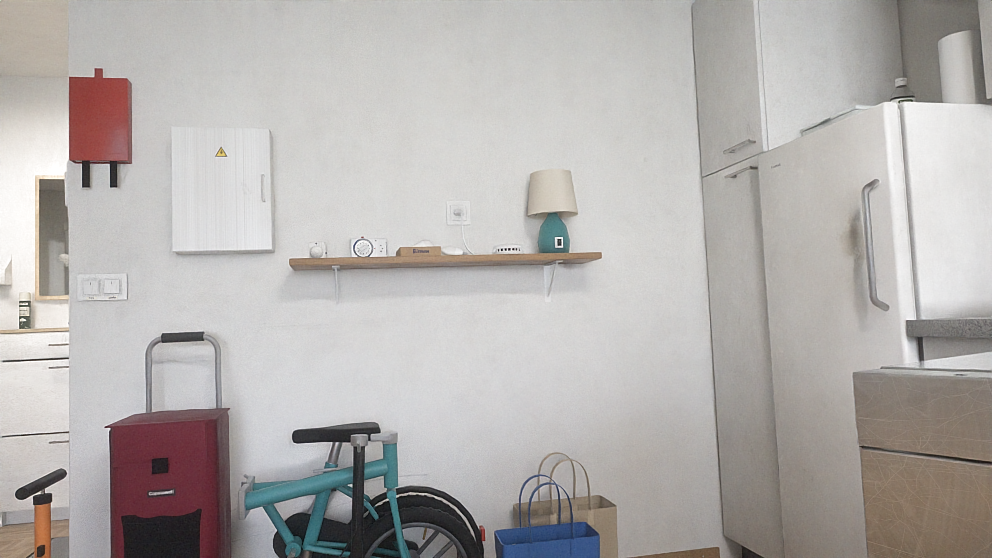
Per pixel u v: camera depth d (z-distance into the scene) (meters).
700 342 2.627
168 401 2.215
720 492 2.600
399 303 2.394
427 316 2.412
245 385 2.268
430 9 2.493
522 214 2.512
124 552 1.802
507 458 2.436
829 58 2.346
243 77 2.337
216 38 2.327
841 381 1.880
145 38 2.278
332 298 2.347
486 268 2.469
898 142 1.704
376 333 2.370
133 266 2.221
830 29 2.356
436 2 2.500
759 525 2.347
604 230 2.576
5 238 3.796
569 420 2.494
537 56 2.568
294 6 2.390
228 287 2.278
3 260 3.783
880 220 1.728
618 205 2.595
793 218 2.062
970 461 0.570
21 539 3.256
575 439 2.494
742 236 2.400
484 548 2.396
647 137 2.640
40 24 3.250
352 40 2.425
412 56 2.467
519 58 2.553
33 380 3.552
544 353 2.492
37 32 3.333
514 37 2.554
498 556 2.129
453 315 2.432
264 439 2.268
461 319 2.437
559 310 2.516
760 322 2.309
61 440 3.560
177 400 2.221
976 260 1.729
